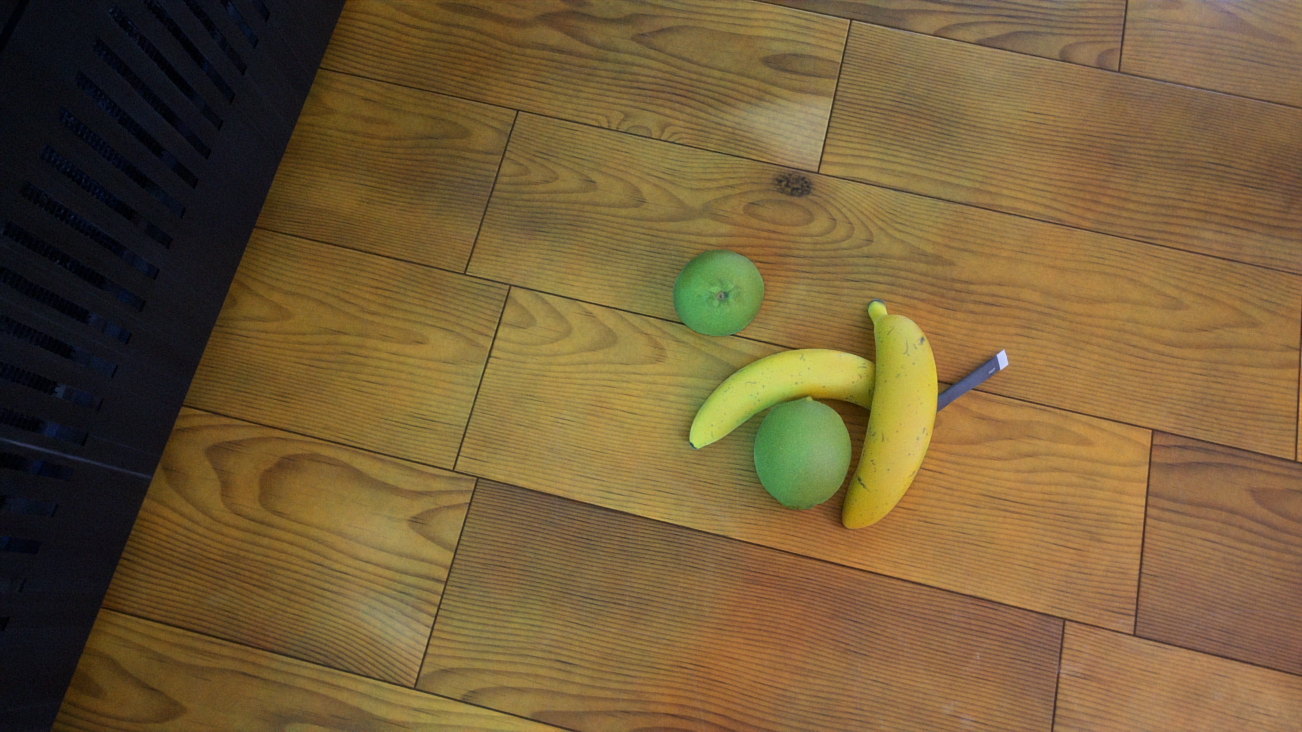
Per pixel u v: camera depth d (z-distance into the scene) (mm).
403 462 574
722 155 636
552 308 603
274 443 577
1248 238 617
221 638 543
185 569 555
